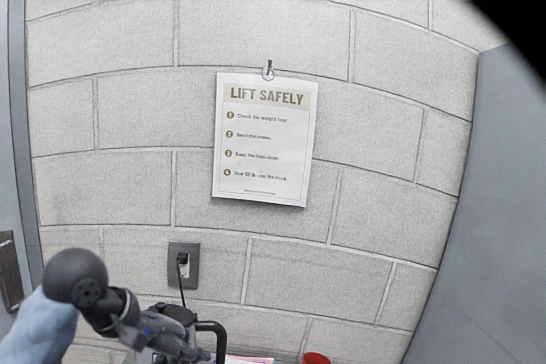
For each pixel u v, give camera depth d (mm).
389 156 511
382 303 717
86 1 426
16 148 679
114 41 490
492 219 392
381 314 735
